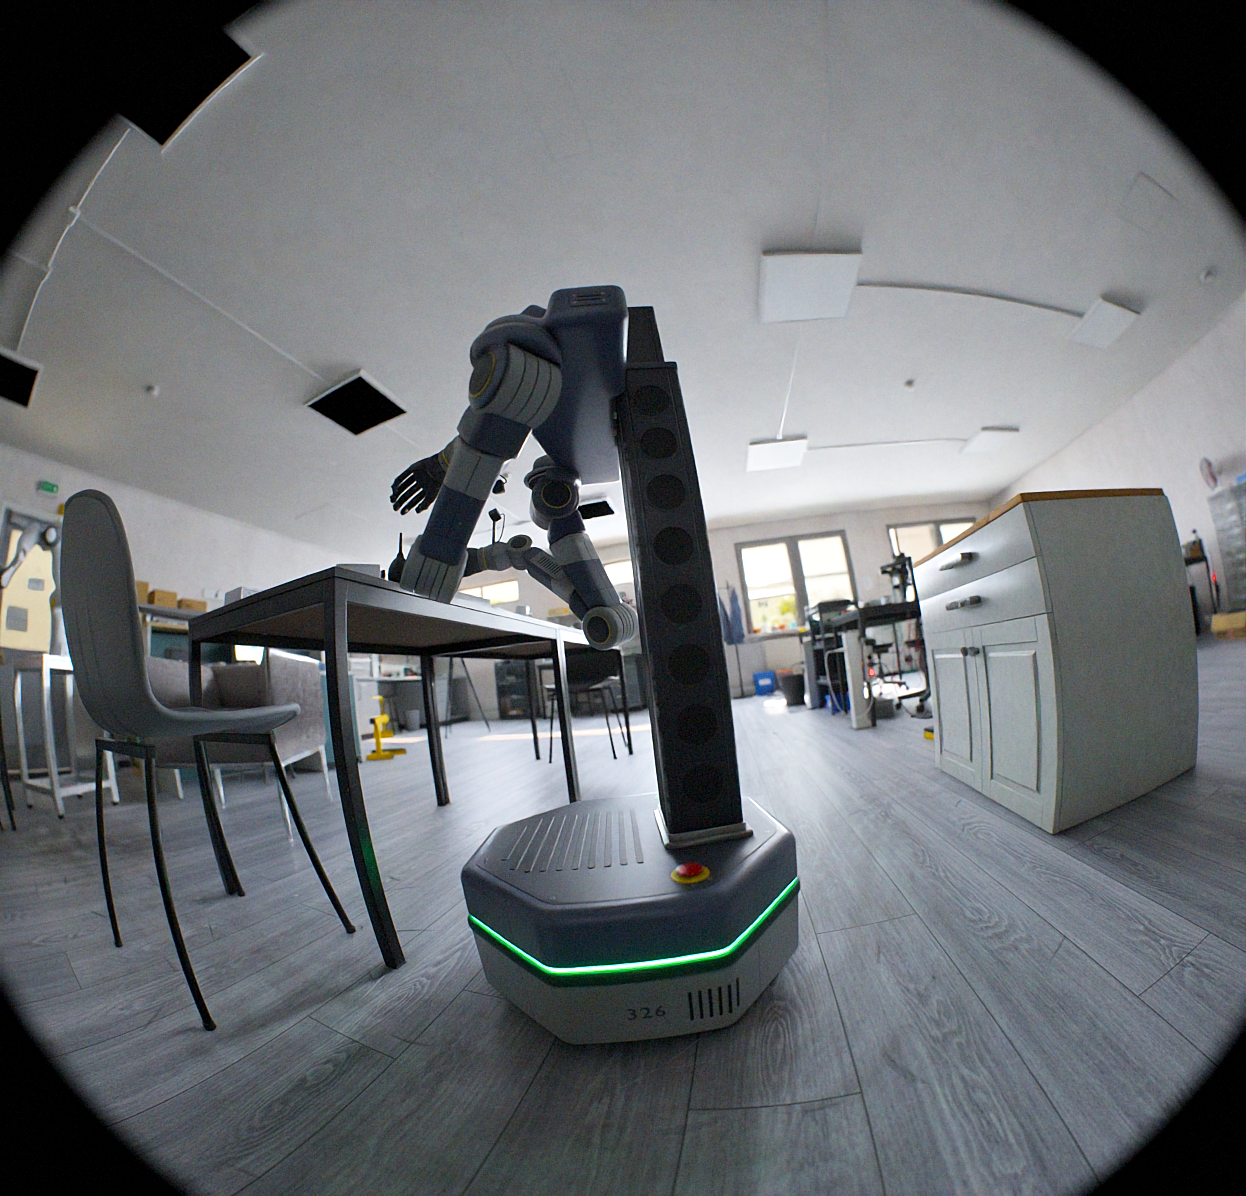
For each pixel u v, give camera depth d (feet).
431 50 1.319
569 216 4.688
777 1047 1.162
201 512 10.013
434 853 3.781
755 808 2.264
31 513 3.297
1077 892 1.298
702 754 1.950
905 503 19.304
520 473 13.419
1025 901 1.494
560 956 1.290
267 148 1.687
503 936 1.490
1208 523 4.982
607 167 3.830
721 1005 1.278
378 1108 0.742
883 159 3.177
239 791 5.734
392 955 1.807
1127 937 0.749
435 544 1.887
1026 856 1.915
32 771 2.918
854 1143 0.556
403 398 8.470
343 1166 0.375
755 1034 1.273
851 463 14.673
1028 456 13.086
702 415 11.200
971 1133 0.374
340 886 2.806
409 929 2.283
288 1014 1.132
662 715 1.965
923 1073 0.757
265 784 6.536
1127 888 1.039
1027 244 3.770
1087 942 0.917
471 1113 0.840
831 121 2.720
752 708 14.650
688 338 8.004
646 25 1.445
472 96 2.245
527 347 1.561
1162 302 2.843
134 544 7.350
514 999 1.482
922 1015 1.071
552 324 1.555
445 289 5.704
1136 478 8.015
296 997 1.291
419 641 5.178
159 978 0.857
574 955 1.293
